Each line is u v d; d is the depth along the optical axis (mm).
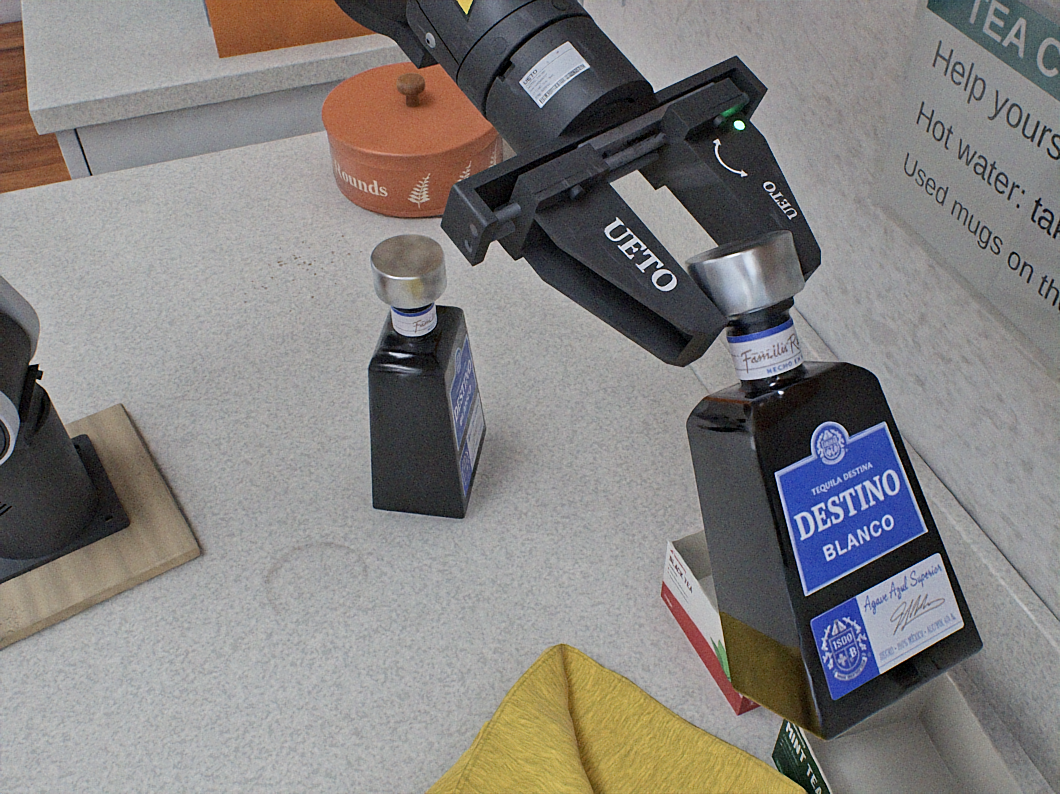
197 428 733
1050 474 508
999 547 559
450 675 597
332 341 795
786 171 667
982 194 499
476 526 671
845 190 610
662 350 393
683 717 577
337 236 887
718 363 774
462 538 664
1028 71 453
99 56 1111
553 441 721
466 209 376
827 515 383
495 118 421
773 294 375
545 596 633
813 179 639
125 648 611
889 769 553
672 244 828
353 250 873
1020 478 530
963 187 510
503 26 405
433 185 878
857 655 387
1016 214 481
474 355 783
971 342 539
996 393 530
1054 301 472
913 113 531
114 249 877
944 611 401
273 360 781
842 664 384
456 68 424
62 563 640
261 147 985
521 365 775
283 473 704
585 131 404
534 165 394
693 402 746
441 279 577
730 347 396
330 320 812
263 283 844
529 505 682
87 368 777
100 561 640
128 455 701
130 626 622
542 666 565
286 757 564
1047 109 448
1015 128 468
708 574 637
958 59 491
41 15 1178
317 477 701
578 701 579
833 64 591
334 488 694
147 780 556
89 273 855
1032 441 514
